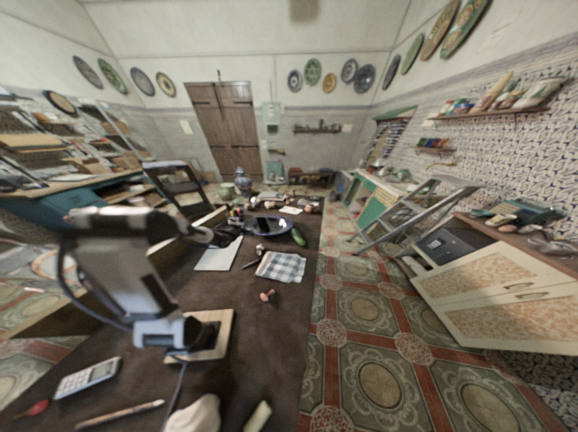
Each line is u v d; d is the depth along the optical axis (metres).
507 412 0.810
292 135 3.453
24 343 1.090
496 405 0.831
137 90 2.901
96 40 2.312
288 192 3.795
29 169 1.776
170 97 2.970
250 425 0.245
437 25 1.565
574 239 0.776
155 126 3.353
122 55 2.531
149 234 0.177
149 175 1.731
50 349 1.058
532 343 0.716
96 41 2.313
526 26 0.981
